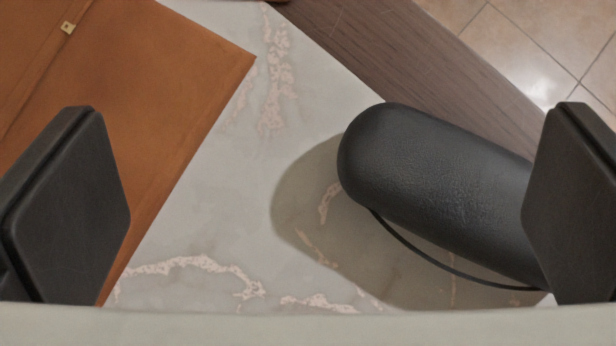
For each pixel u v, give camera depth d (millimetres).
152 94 272
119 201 103
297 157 281
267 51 290
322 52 289
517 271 237
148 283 272
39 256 71
